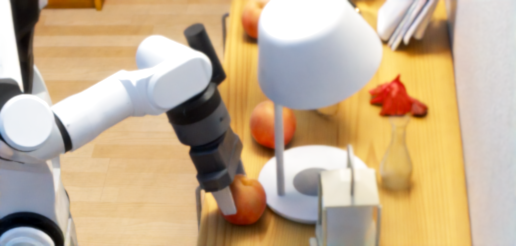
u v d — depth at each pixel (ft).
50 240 7.513
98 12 13.425
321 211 6.009
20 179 7.329
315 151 6.668
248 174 6.676
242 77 7.356
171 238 10.556
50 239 7.518
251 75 7.361
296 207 6.352
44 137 5.447
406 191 6.420
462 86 6.735
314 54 5.619
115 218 10.836
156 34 12.957
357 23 5.703
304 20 5.667
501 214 5.051
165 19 13.158
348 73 5.682
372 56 5.746
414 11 7.159
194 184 11.051
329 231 5.853
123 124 11.842
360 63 5.697
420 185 6.442
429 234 6.155
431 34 7.481
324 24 5.590
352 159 5.547
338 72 5.668
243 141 6.895
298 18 5.693
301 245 6.212
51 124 5.458
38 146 5.446
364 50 5.708
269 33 5.711
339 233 5.800
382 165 6.600
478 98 5.955
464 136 6.604
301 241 6.234
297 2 5.768
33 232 7.458
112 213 10.891
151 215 10.808
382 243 6.150
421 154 6.630
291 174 6.551
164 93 5.651
